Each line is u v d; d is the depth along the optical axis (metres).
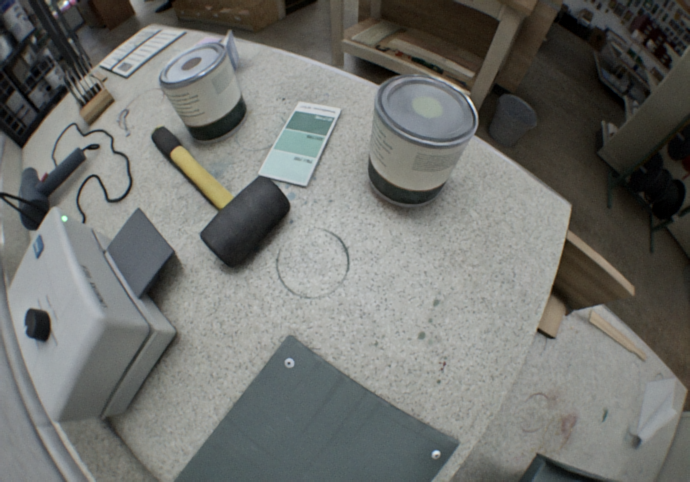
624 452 0.269
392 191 0.311
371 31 1.619
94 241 0.237
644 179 1.111
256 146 0.368
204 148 0.368
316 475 0.202
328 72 0.439
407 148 0.236
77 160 0.330
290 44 1.958
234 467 0.199
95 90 0.414
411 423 0.227
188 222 0.320
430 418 0.237
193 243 0.309
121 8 2.688
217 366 0.253
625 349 0.383
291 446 0.215
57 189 0.345
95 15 2.573
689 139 0.662
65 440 0.116
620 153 1.392
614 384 0.354
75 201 0.333
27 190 0.260
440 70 1.425
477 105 1.400
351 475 0.203
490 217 0.330
